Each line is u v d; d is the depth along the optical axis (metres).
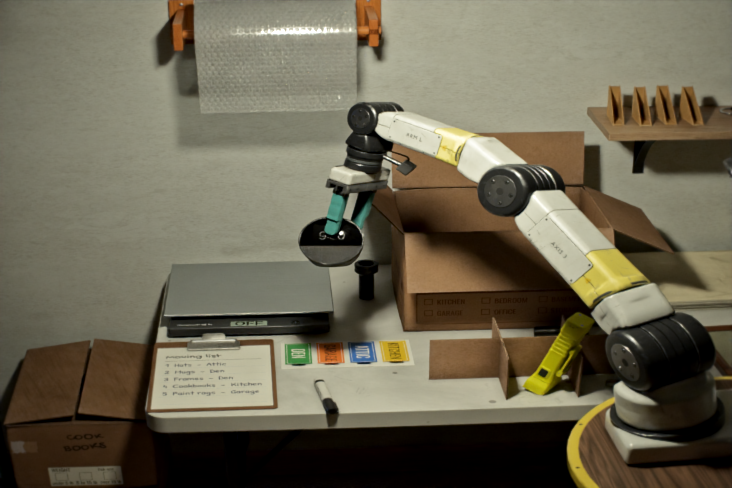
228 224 3.183
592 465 2.090
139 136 3.060
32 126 3.033
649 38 3.000
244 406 2.566
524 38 2.987
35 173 3.092
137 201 3.141
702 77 3.053
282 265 3.124
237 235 3.199
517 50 3.000
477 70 3.020
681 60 3.030
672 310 2.081
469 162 2.273
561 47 3.002
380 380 2.670
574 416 2.579
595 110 3.046
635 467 2.082
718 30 2.997
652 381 2.028
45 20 2.909
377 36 2.794
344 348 2.806
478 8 2.947
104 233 3.179
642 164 3.148
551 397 2.595
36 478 3.006
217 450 3.513
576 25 2.977
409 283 2.748
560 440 3.553
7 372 3.361
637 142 3.124
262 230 3.196
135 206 3.147
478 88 3.042
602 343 2.647
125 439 2.966
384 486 3.486
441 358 2.646
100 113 3.026
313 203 3.167
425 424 2.570
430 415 2.560
